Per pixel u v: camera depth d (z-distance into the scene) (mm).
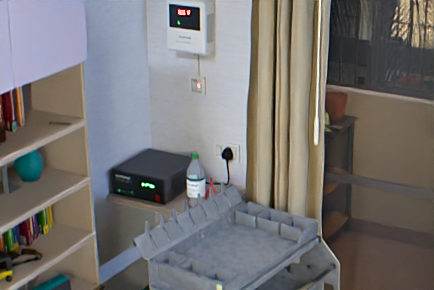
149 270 3390
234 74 4102
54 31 3018
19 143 3031
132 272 4416
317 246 3830
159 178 3989
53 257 3251
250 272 3467
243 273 3345
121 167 4080
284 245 3692
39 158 3285
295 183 3934
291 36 3743
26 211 3068
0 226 2949
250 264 3526
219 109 4191
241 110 4153
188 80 4196
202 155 4309
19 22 2844
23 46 2883
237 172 4273
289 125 3907
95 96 3900
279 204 4009
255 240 3718
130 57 4096
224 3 3999
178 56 4172
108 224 4157
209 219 3739
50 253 3277
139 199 4082
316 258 3853
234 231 3783
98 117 3947
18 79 2890
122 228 4272
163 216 4513
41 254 3226
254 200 4168
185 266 3398
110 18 3900
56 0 2997
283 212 3852
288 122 3895
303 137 3883
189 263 3418
